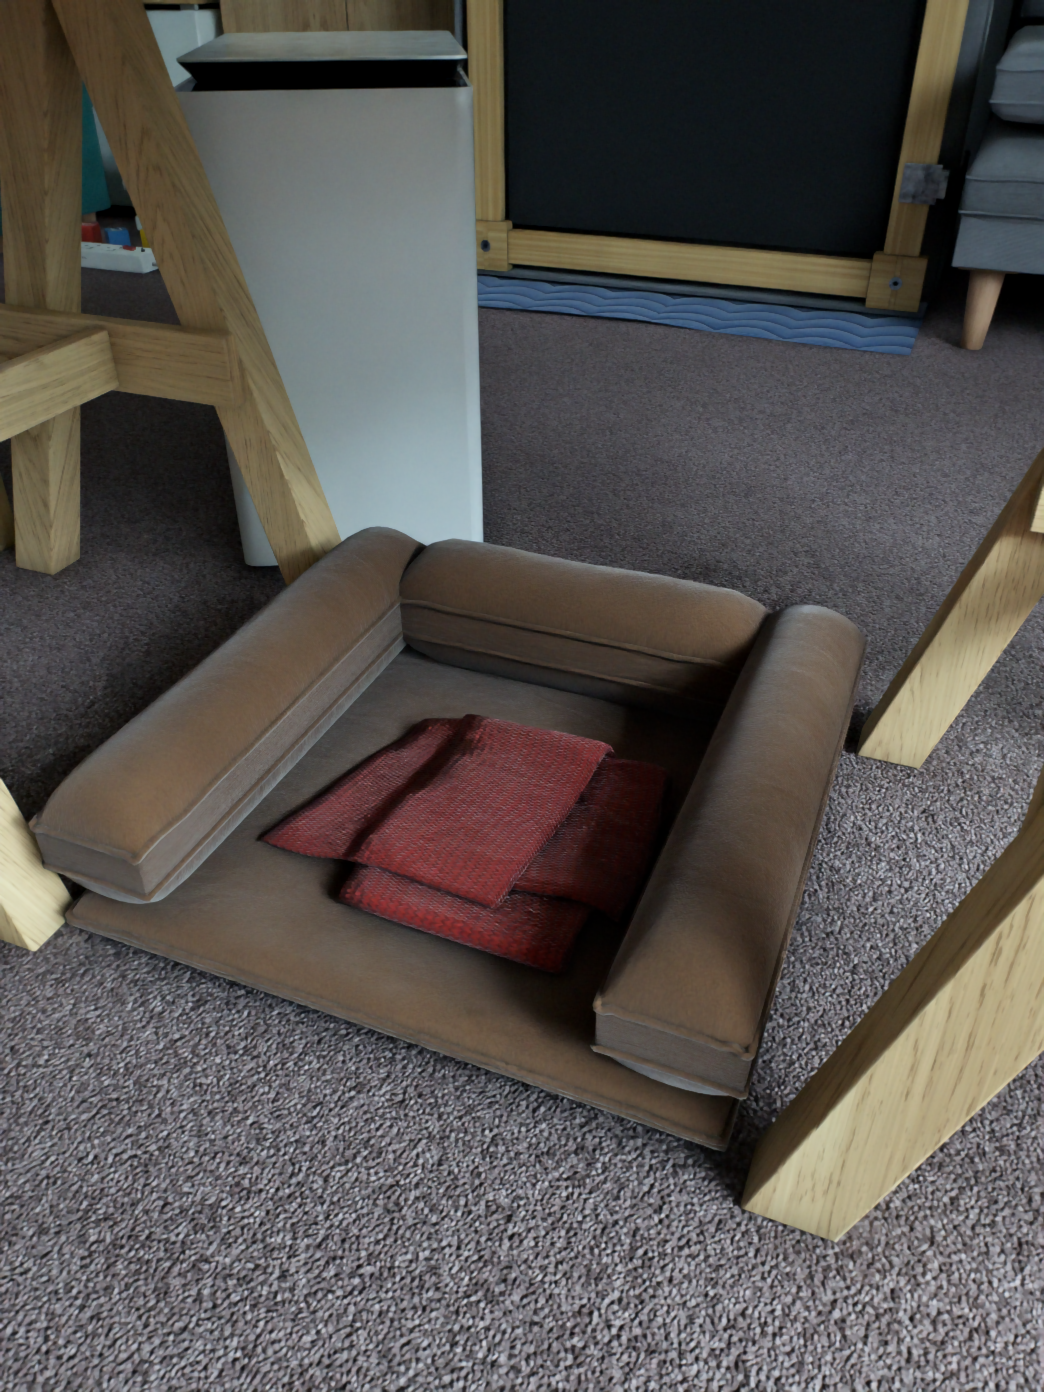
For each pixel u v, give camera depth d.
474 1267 0.543
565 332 1.865
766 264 1.954
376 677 0.926
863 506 1.283
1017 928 0.406
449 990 0.647
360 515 1.117
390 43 1.076
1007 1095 0.624
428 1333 0.517
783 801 0.641
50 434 1.039
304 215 0.950
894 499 1.299
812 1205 0.543
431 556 0.899
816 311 1.965
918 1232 0.557
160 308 1.998
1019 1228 0.559
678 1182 0.581
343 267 0.978
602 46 1.886
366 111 0.909
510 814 0.732
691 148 1.919
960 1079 0.459
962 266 1.686
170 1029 0.664
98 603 1.096
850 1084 0.488
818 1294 0.532
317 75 0.955
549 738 0.786
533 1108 0.618
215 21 2.392
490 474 1.362
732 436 1.467
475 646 0.902
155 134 0.830
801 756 0.678
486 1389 0.497
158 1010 0.676
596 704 0.892
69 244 0.946
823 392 1.612
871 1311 0.525
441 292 0.999
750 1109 0.617
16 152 0.884
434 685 0.915
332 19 2.249
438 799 0.749
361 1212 0.567
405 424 1.067
